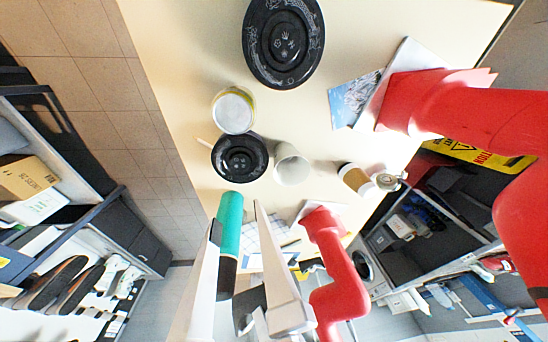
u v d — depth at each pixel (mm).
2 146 622
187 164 343
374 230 1822
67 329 988
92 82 760
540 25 654
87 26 627
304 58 205
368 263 1877
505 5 215
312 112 298
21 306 639
